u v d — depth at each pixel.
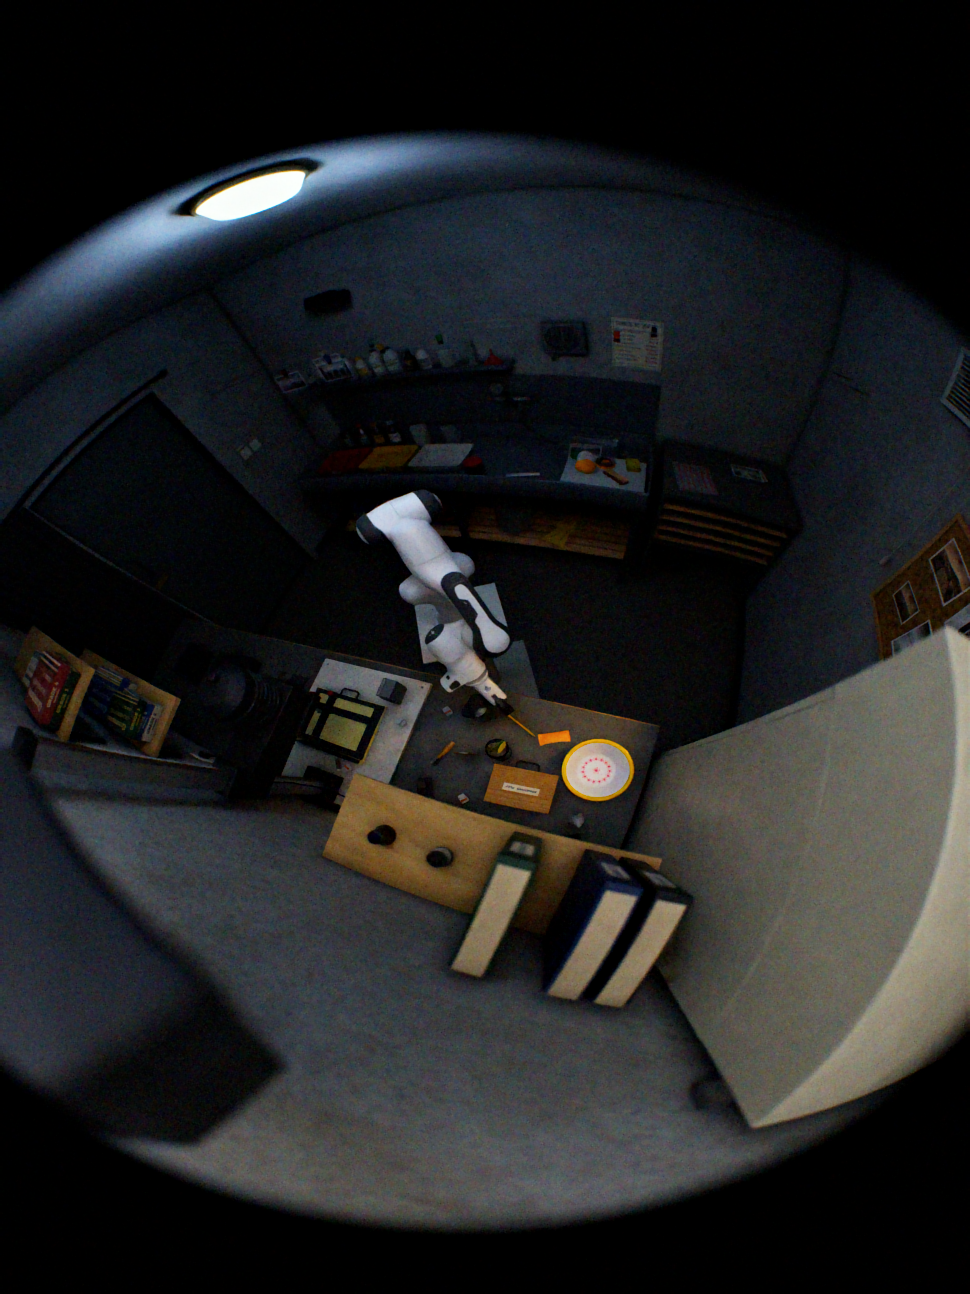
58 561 1.072
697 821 0.632
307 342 1.360
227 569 2.254
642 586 2.279
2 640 0.926
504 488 1.729
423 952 0.440
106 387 0.814
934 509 0.390
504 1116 0.117
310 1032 0.198
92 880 0.064
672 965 0.408
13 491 0.709
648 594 2.251
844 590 0.935
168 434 1.376
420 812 0.741
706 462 1.495
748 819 0.445
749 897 0.340
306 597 2.823
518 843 0.550
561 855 0.656
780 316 0.513
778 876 0.307
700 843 0.573
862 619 0.819
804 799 0.328
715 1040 0.189
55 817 0.081
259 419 1.819
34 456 0.713
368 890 0.635
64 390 0.617
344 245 0.614
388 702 1.324
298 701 0.928
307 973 0.302
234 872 0.497
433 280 0.884
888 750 0.211
